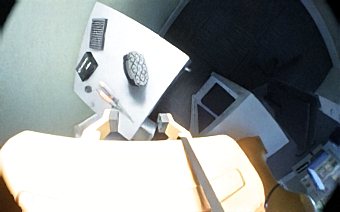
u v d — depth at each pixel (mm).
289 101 409
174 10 822
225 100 961
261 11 710
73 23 251
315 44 589
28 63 169
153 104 383
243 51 944
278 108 553
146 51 312
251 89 1005
